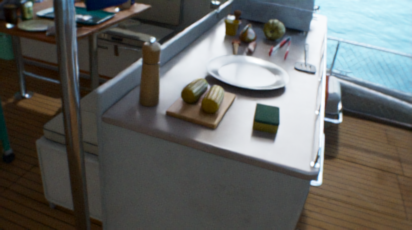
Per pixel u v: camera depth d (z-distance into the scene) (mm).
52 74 3048
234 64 1238
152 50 844
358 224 1872
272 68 1228
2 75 2929
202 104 884
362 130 2798
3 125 1855
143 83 891
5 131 1878
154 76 881
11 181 1854
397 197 2105
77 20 2038
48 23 1920
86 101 1772
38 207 1722
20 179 1877
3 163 1970
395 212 1984
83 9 2247
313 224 1841
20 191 1799
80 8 2253
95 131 1546
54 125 1556
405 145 2667
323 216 1901
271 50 1365
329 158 2398
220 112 909
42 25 1889
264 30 1546
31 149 2114
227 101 968
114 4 830
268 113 896
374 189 2152
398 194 2132
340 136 2675
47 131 1535
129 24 2903
